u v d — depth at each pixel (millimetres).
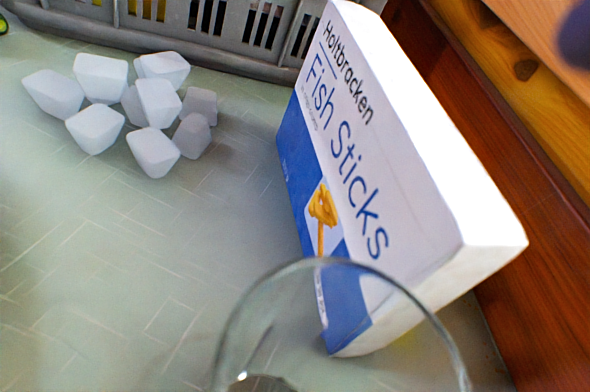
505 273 260
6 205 202
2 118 237
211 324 201
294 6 316
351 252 192
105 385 166
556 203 231
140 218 226
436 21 371
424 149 152
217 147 289
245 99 342
